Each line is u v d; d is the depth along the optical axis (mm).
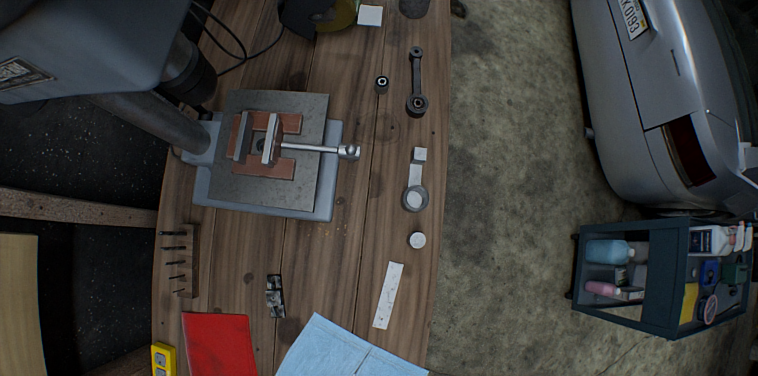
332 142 632
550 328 1467
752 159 551
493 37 1682
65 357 393
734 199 739
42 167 368
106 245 572
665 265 779
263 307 620
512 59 1664
